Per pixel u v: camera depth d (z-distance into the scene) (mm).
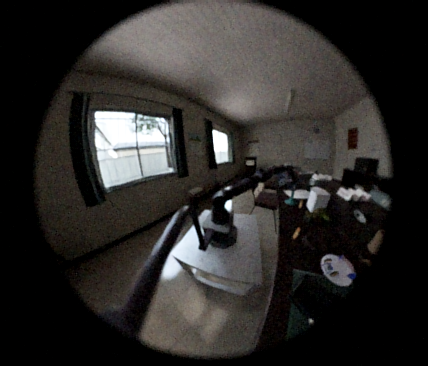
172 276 526
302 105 1477
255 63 694
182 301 310
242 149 4687
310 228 256
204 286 454
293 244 227
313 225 261
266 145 3760
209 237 352
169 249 85
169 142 1625
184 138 1802
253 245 400
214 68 866
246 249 385
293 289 83
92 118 441
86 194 439
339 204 272
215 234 414
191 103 1793
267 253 680
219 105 2140
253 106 2139
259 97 1647
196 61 697
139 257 656
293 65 496
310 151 2416
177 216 148
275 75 838
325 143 1855
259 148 4043
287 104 1600
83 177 420
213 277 539
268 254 664
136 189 1098
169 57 533
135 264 550
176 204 1756
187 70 845
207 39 365
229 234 390
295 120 2478
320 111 1370
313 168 2480
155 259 62
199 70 885
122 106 708
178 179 1778
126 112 826
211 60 703
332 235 156
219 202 415
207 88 1386
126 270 439
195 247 439
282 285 110
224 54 597
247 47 445
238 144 4578
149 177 1361
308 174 1122
